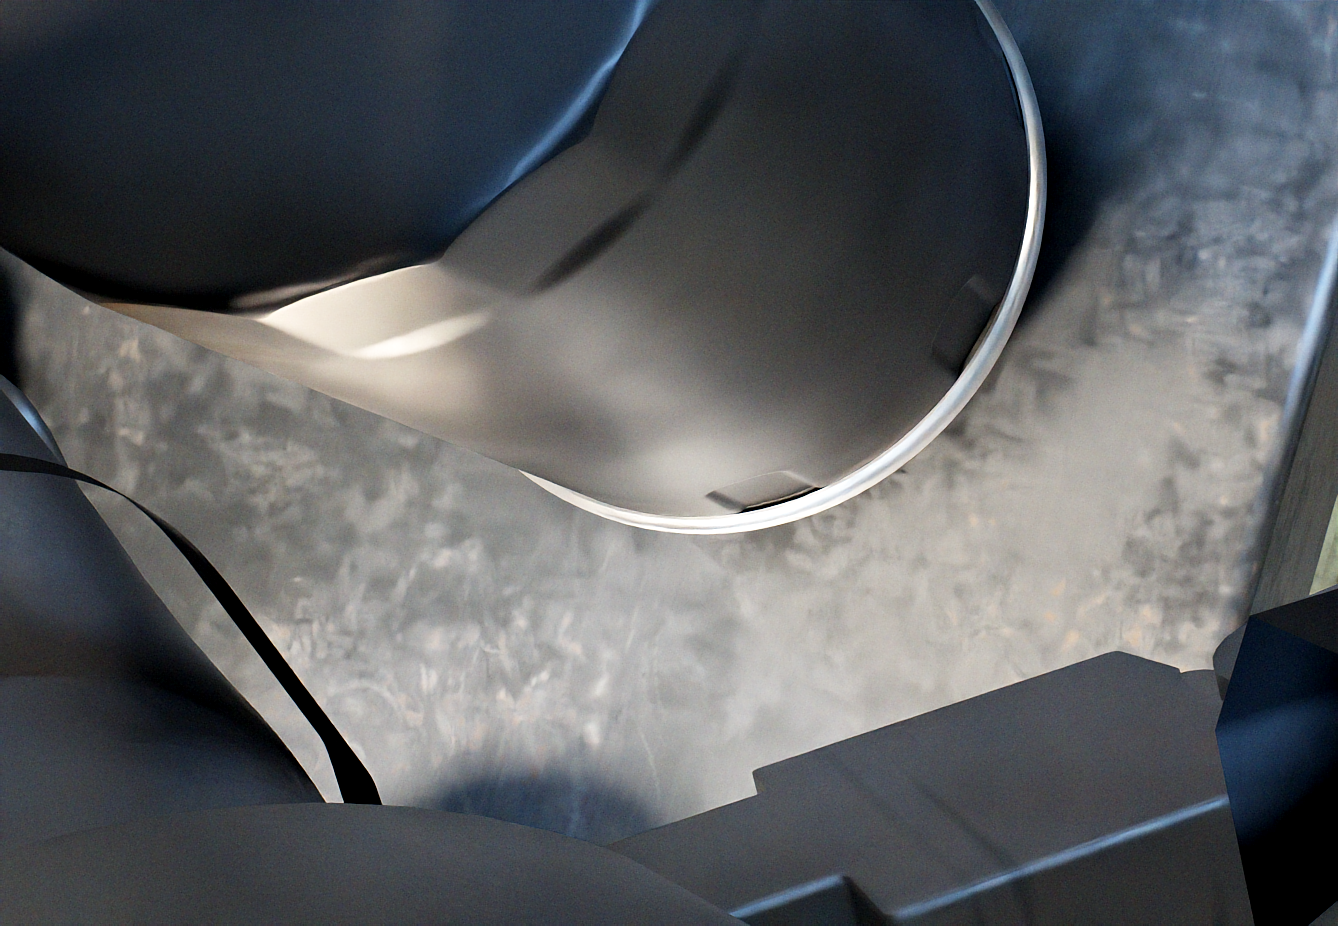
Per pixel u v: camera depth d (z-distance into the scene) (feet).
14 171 0.685
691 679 1.041
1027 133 0.990
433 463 1.097
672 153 0.693
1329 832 0.234
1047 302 1.042
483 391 0.758
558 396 0.778
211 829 0.236
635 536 1.064
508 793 1.049
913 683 1.016
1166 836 0.333
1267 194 1.029
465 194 0.647
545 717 1.054
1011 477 1.027
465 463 1.093
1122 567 1.006
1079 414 1.026
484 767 1.055
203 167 0.669
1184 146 1.044
